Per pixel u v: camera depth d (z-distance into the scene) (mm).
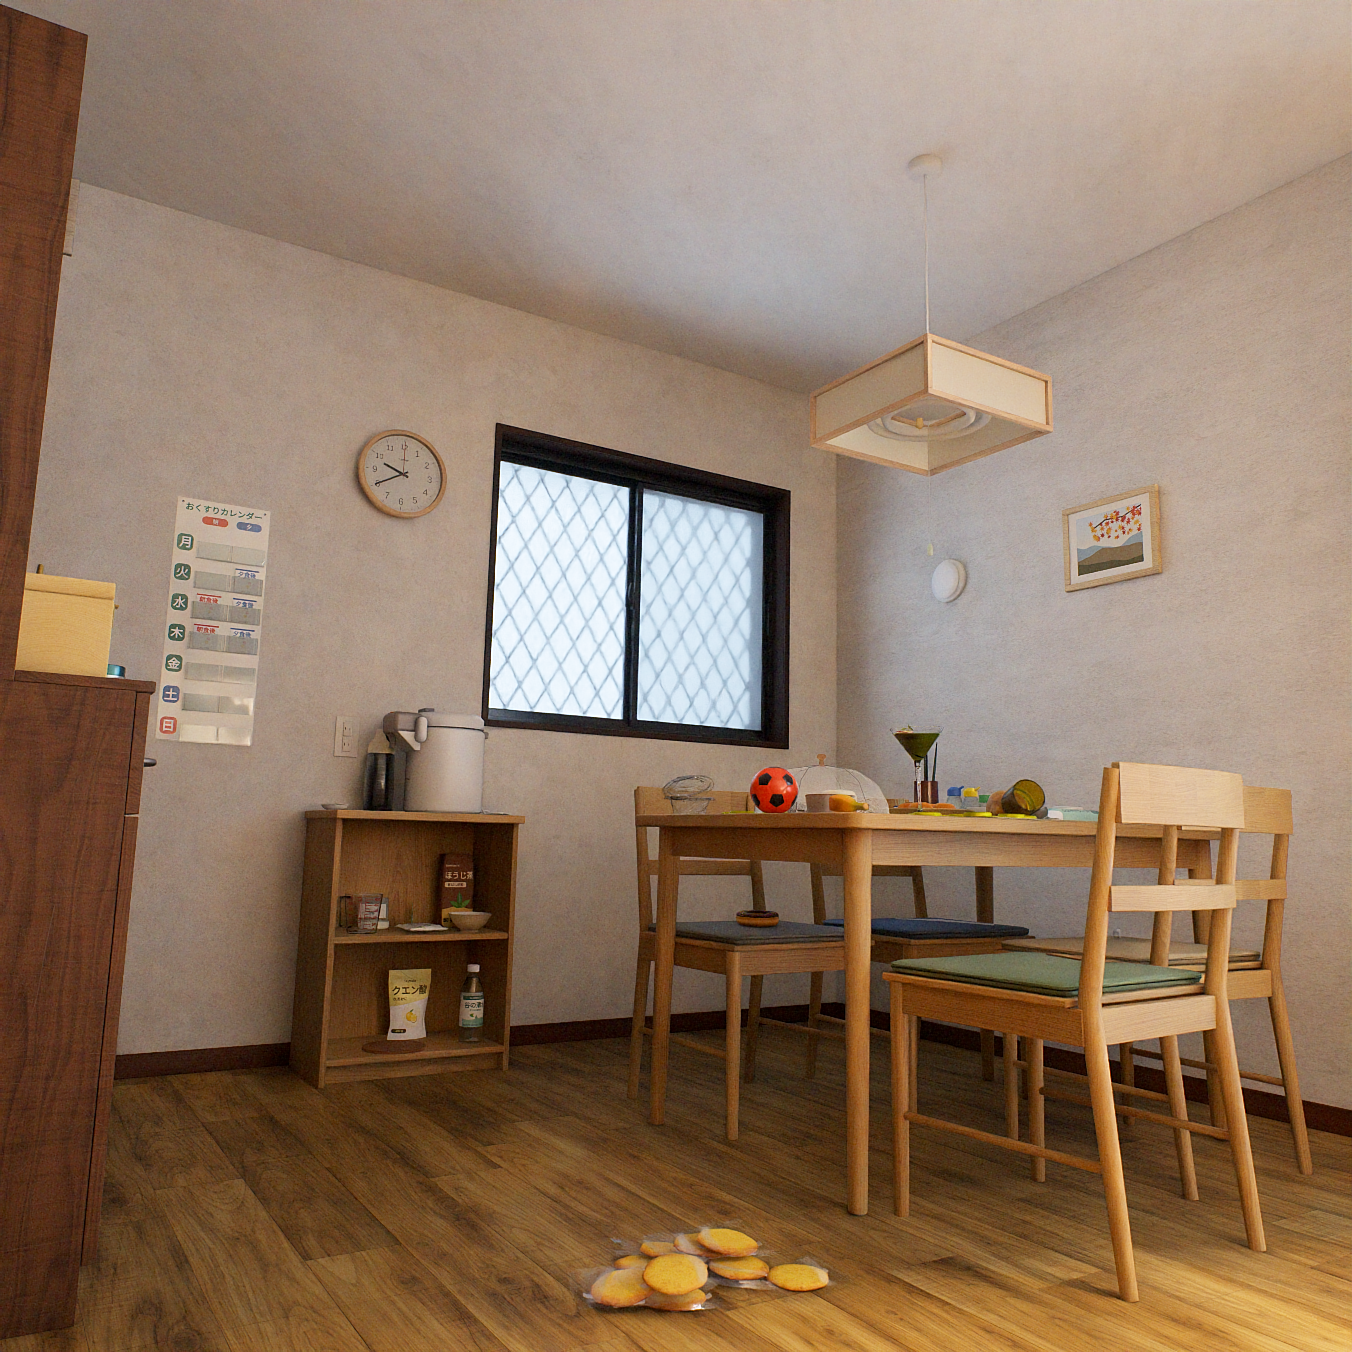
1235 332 3001
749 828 2333
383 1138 2346
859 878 2021
